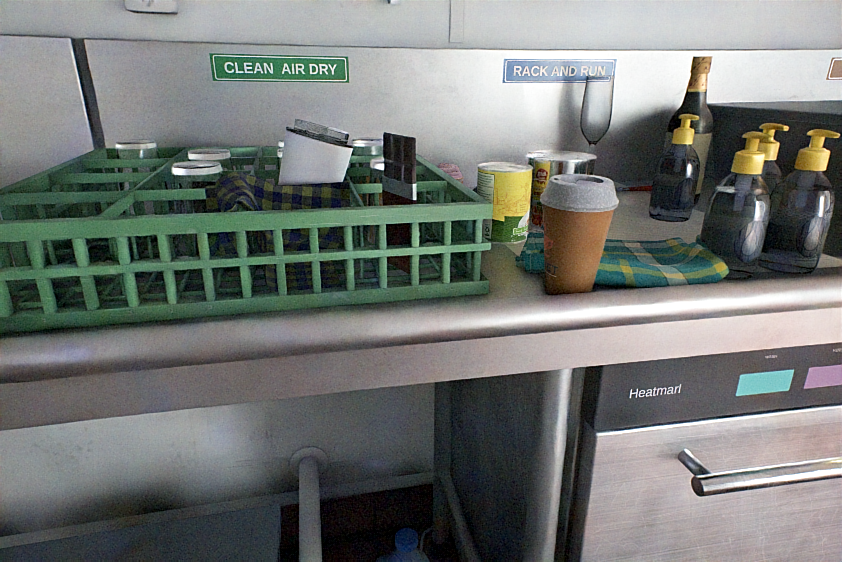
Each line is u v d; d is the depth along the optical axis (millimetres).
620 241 773
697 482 624
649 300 545
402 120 1091
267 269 610
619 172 1228
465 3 1066
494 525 1039
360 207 551
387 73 1056
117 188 937
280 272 547
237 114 1027
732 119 1044
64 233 491
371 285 584
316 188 650
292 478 1354
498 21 1090
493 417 999
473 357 548
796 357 658
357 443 1359
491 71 1095
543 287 627
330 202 654
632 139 1207
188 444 1265
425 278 626
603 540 697
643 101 1183
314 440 1331
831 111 1166
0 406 468
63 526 1270
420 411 1366
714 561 754
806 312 616
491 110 1121
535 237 782
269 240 628
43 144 982
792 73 1232
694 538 730
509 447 924
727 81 1207
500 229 770
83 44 964
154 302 537
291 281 598
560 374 623
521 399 853
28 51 933
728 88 1213
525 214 776
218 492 1324
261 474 1332
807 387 677
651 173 1245
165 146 1020
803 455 718
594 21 1129
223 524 1032
